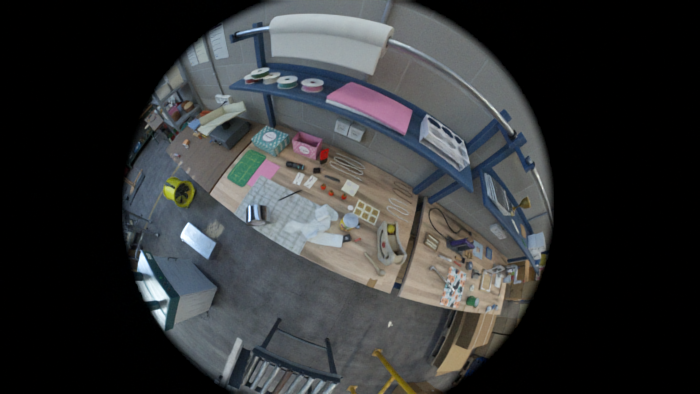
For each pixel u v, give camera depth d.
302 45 0.269
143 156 1.387
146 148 1.474
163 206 1.276
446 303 0.677
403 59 0.343
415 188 0.908
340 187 0.859
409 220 0.856
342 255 0.721
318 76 0.518
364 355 1.133
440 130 0.407
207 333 0.863
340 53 0.275
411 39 0.253
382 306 1.413
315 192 0.823
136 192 1.105
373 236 0.783
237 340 0.958
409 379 0.941
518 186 0.414
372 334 1.262
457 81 0.216
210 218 1.437
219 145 0.894
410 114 0.457
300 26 0.202
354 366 1.052
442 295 0.697
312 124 0.885
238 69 0.571
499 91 0.206
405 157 0.795
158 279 0.430
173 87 0.526
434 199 0.870
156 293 0.369
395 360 1.110
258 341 1.024
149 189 1.256
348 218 0.692
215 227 1.416
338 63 0.308
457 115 0.421
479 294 0.722
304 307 1.301
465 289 0.730
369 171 0.937
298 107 0.788
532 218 0.418
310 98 0.428
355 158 0.958
